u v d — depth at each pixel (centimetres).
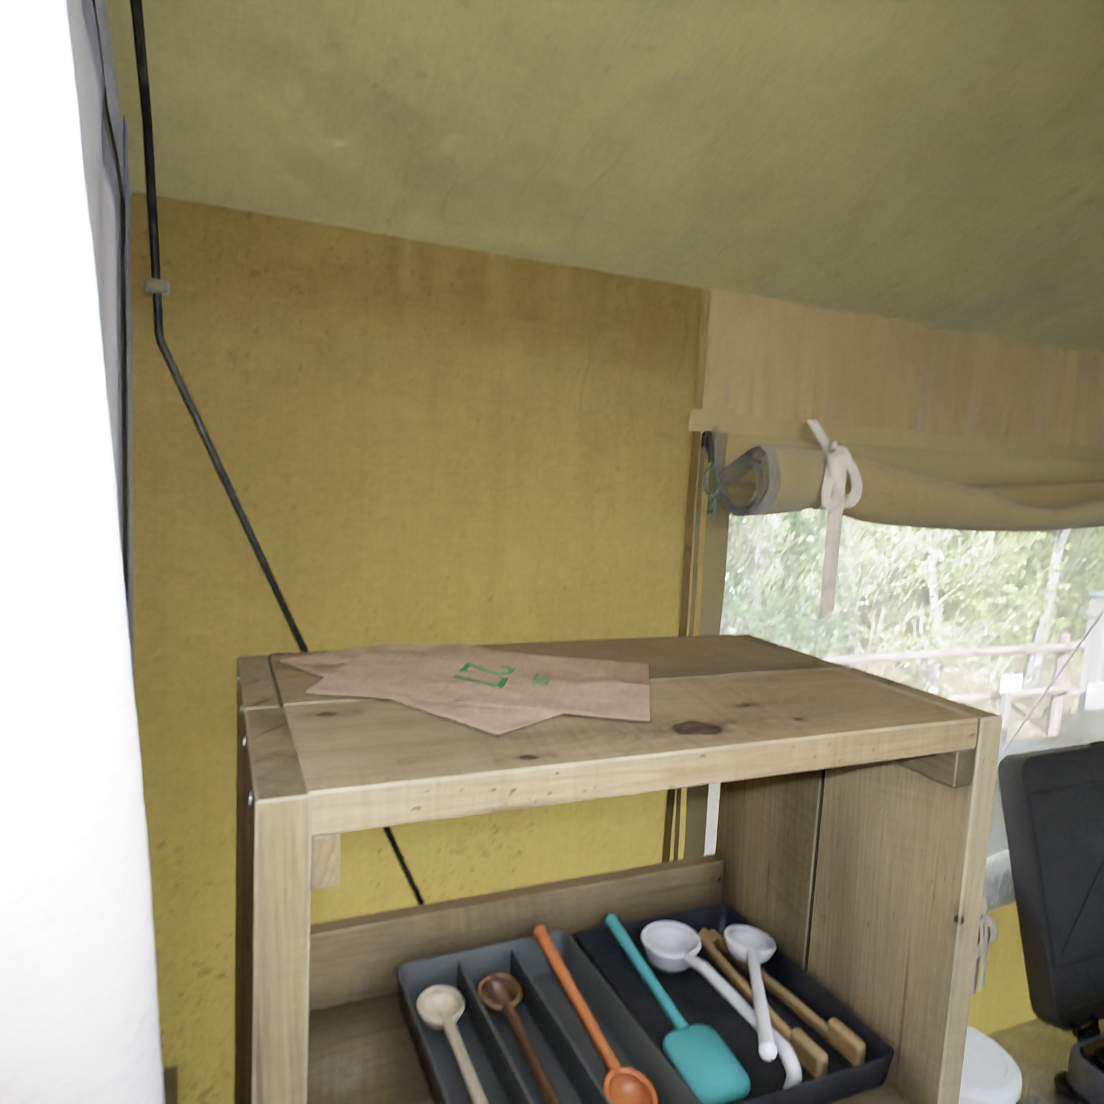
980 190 92.4
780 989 92.4
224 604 87.5
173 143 74.4
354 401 90.5
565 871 109.3
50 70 13.2
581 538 104.1
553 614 103.7
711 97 75.0
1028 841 131.9
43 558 16.0
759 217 93.3
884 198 92.1
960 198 93.5
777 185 88.1
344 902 97.2
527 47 67.9
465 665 81.1
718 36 68.5
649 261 99.8
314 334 87.7
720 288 107.4
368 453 91.9
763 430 112.3
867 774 84.9
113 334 74.0
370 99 71.9
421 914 91.6
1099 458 142.3
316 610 91.5
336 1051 81.9
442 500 95.9
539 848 107.2
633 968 97.8
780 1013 90.8
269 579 85.6
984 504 118.3
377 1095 76.4
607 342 102.6
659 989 88.8
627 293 102.7
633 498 106.6
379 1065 80.2
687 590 111.6
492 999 89.7
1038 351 134.0
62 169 14.0
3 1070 22.1
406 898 100.3
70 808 19.3
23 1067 22.4
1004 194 93.7
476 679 75.9
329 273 87.7
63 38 13.6
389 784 50.8
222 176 78.9
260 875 48.0
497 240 92.7
